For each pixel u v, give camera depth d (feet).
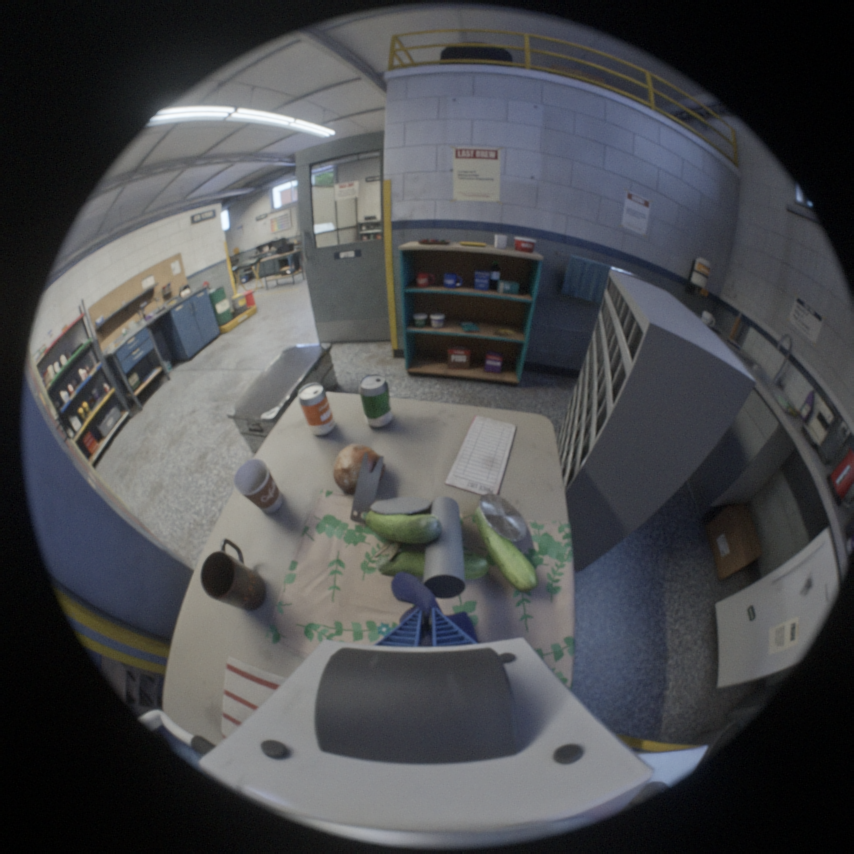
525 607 1.120
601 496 2.246
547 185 3.788
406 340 6.124
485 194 4.200
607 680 1.995
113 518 1.179
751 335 3.164
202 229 7.034
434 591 0.934
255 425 4.121
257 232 18.784
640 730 1.103
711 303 4.345
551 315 5.985
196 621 0.778
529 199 4.118
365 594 1.155
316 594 1.116
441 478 1.717
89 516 0.774
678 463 1.622
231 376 7.012
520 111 2.513
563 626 1.019
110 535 1.061
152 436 4.852
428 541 1.088
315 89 3.327
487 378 6.501
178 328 6.985
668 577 2.994
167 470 4.117
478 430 2.020
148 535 1.993
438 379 6.753
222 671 0.615
